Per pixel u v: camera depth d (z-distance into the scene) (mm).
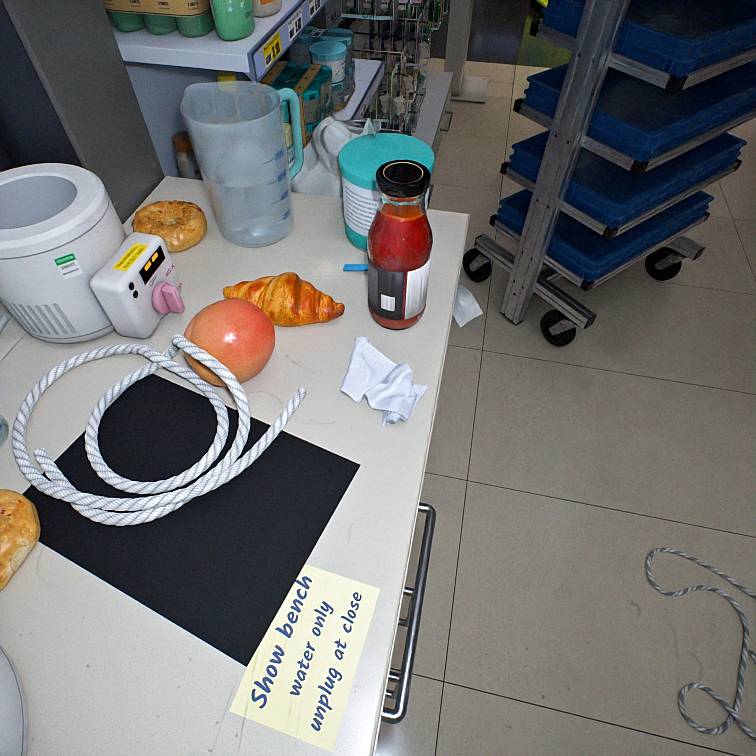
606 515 1338
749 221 2157
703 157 1557
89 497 386
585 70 1136
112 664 333
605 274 1487
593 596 1211
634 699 1081
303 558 375
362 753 304
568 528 1316
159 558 375
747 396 1581
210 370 445
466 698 1082
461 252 603
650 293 1876
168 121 867
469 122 2718
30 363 494
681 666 1120
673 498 1368
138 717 315
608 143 1233
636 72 1086
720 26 1226
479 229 2122
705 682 1101
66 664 333
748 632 1152
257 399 467
